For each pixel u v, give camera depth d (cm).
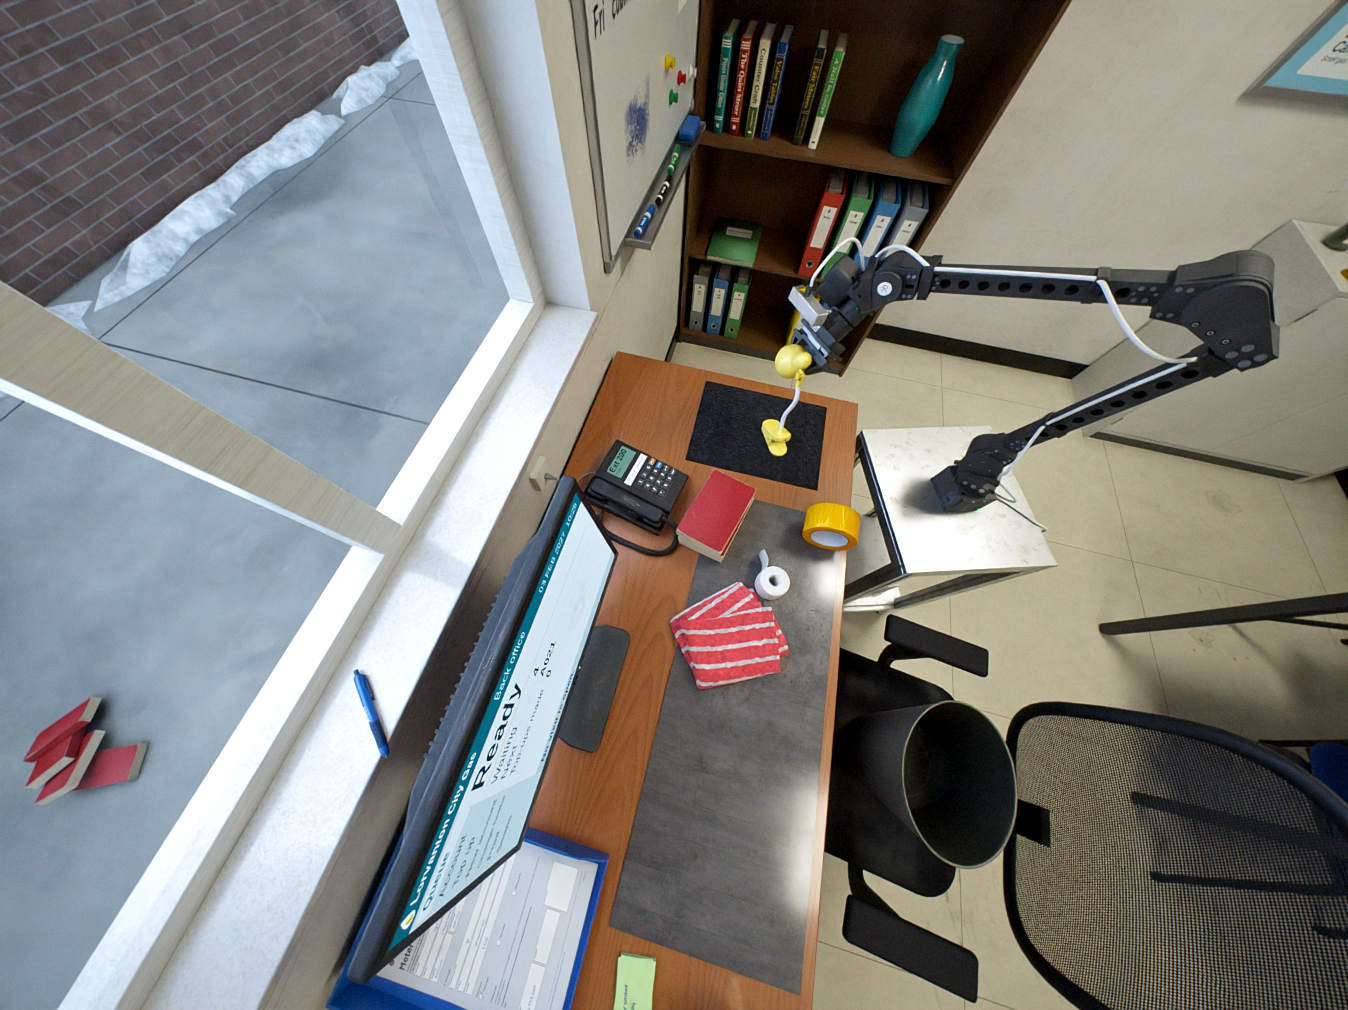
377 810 60.4
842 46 118.7
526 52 55.0
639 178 98.8
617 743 74.0
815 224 153.6
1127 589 165.9
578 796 70.5
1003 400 207.4
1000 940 119.5
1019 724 90.6
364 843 59.3
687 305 209.0
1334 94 115.1
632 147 89.5
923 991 114.6
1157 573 169.1
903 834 91.0
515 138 64.8
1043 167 145.5
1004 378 213.9
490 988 59.6
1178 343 165.6
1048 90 129.3
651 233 101.3
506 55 55.8
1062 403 207.3
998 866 126.8
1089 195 148.9
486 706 42.0
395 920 34.5
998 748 74.3
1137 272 53.2
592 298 92.2
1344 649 157.2
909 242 150.5
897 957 70.1
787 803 70.3
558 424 91.1
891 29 125.6
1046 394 209.7
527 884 64.6
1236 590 166.6
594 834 68.3
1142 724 70.7
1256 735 143.9
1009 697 147.7
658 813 69.4
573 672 67.9
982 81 128.5
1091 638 157.2
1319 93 115.6
